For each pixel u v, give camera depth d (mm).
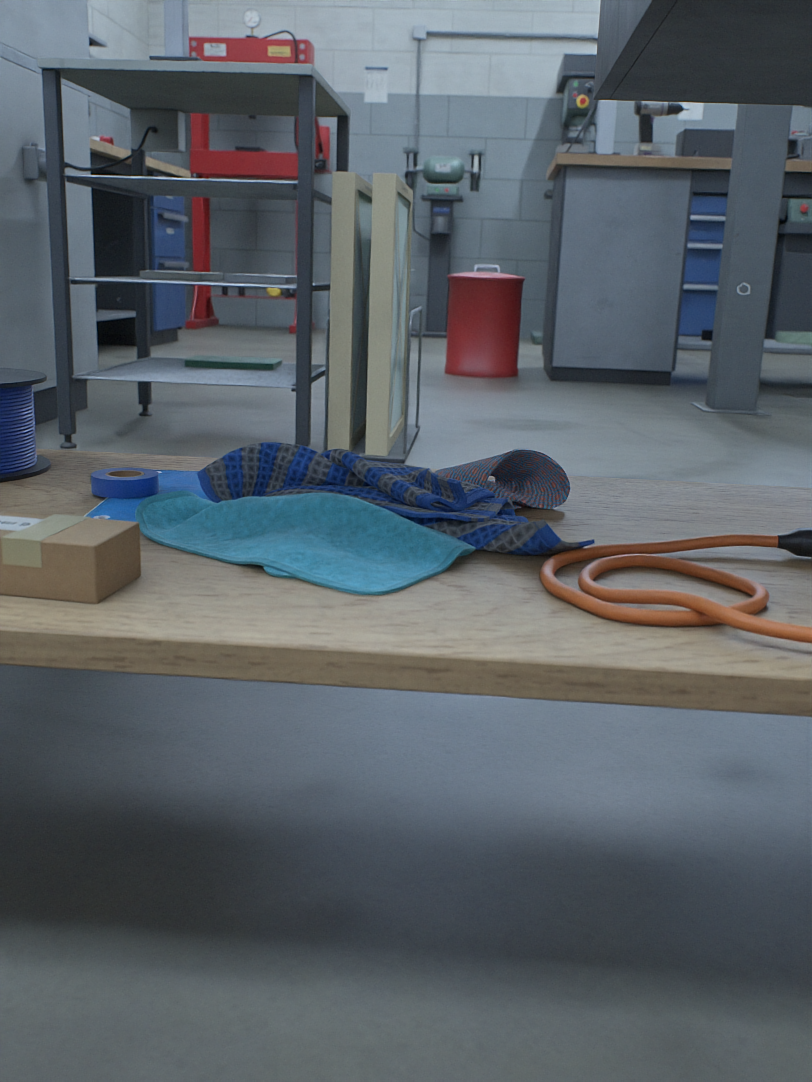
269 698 1025
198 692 1033
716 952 663
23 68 2393
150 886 710
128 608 589
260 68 2073
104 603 596
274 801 829
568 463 2368
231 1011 594
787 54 783
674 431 2930
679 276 4055
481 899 710
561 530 807
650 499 933
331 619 584
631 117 6611
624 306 4099
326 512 718
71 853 746
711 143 4075
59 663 554
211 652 546
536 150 6704
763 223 3272
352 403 2374
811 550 741
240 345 5397
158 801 822
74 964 629
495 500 804
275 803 826
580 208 4021
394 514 711
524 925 683
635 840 791
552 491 888
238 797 833
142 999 601
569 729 981
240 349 5148
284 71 2071
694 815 832
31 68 2433
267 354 4922
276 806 821
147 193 2633
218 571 666
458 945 660
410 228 2623
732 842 794
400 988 619
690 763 921
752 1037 590
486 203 6809
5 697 1004
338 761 900
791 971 647
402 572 670
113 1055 558
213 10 6644
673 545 739
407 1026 588
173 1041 570
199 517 755
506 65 6592
